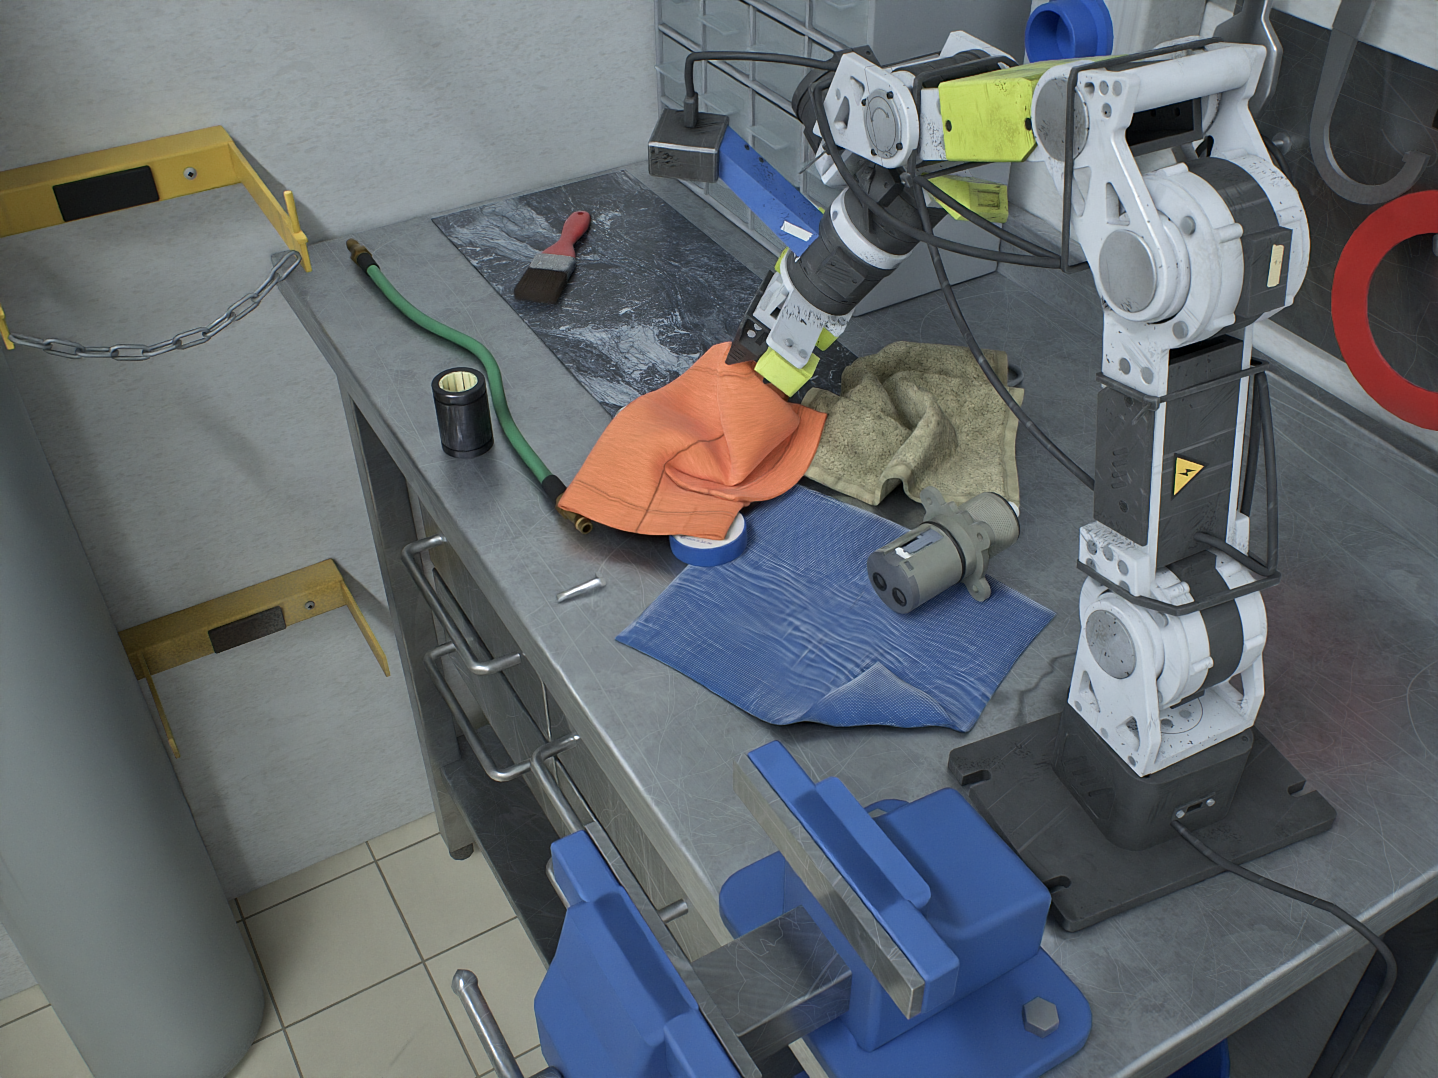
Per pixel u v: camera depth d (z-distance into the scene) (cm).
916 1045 64.7
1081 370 112.3
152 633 146.1
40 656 114.6
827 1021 63.8
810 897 63.8
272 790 171.4
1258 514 97.6
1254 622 67.5
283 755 169.0
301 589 151.4
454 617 117.8
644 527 93.8
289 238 108.5
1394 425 97.2
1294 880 73.5
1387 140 88.4
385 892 179.6
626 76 140.9
